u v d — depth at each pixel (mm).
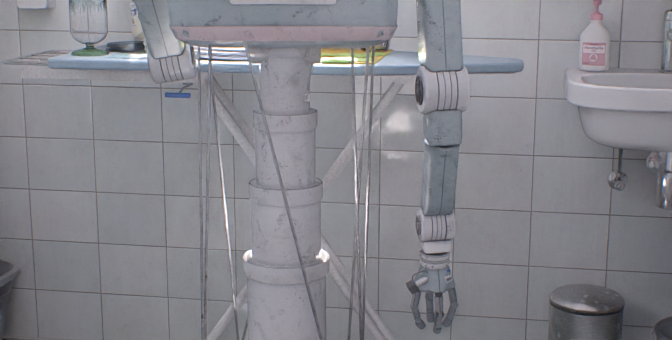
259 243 2097
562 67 2708
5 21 2938
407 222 2866
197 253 2990
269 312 2102
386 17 1940
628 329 2826
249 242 2956
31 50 2943
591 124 2403
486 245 2842
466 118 2778
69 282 3077
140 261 3025
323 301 2146
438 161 2049
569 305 2632
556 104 2731
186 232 2981
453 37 2001
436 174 2063
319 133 2854
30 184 3031
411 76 2549
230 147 2906
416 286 2113
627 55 2674
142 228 3002
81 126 2967
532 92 2735
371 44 1963
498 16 2708
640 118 2334
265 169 2067
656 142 2347
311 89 2832
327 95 2828
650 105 2303
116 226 3014
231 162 2914
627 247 2779
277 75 2025
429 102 1996
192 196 2957
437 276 2156
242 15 1920
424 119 2056
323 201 2894
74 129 2972
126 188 2984
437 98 1994
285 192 2049
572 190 2771
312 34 1933
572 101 2408
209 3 1914
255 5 1917
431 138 2025
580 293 2665
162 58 2192
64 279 3078
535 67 2720
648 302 2801
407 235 2874
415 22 2747
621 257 2787
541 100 2735
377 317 2708
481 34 2725
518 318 2872
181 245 2993
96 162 2982
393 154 2832
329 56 2523
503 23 2710
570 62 2702
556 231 2802
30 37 2936
